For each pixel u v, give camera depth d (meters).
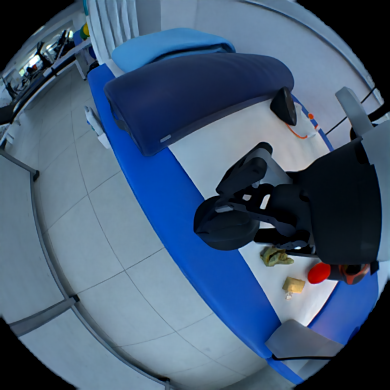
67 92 1.158
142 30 0.488
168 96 0.162
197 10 0.282
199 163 0.224
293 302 0.169
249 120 0.256
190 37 0.244
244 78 0.197
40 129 0.989
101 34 0.318
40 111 1.088
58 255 0.713
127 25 0.351
